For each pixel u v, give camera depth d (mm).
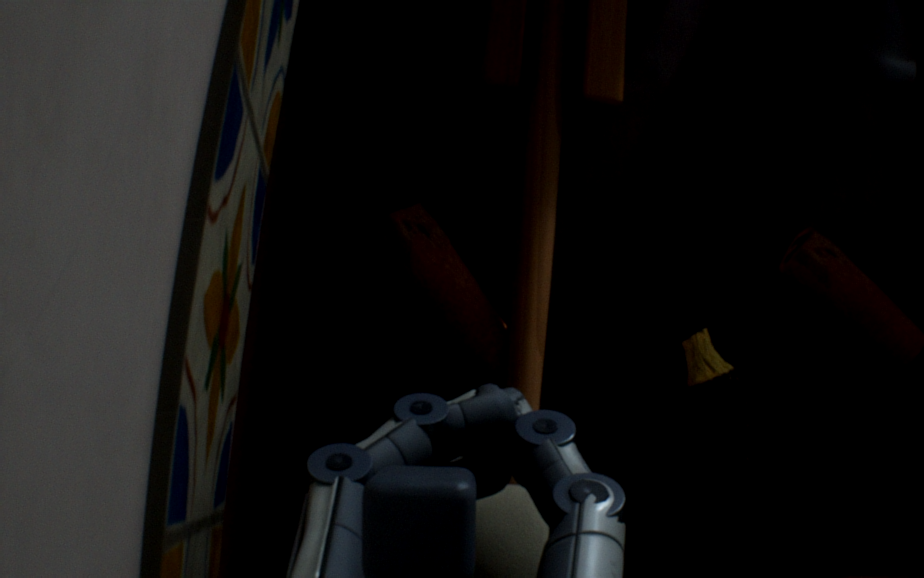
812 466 399
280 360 377
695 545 386
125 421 150
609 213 407
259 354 362
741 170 420
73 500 121
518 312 361
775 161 423
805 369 407
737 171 420
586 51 381
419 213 376
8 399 92
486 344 370
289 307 381
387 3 411
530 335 358
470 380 386
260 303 344
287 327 380
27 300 96
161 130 152
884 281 421
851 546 395
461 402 279
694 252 409
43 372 104
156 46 139
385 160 398
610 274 402
